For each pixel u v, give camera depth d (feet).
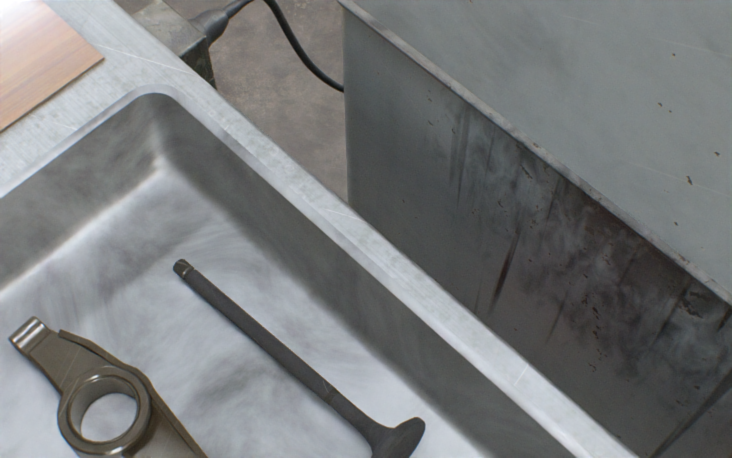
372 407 1.892
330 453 1.851
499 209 2.384
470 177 2.387
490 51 1.965
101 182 2.057
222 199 2.083
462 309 1.997
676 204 1.837
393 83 2.367
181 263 1.999
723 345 2.054
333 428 1.873
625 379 2.472
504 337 2.855
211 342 1.956
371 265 1.826
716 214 1.778
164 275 2.025
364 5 2.178
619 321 2.307
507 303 2.692
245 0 2.790
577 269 2.295
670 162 1.786
